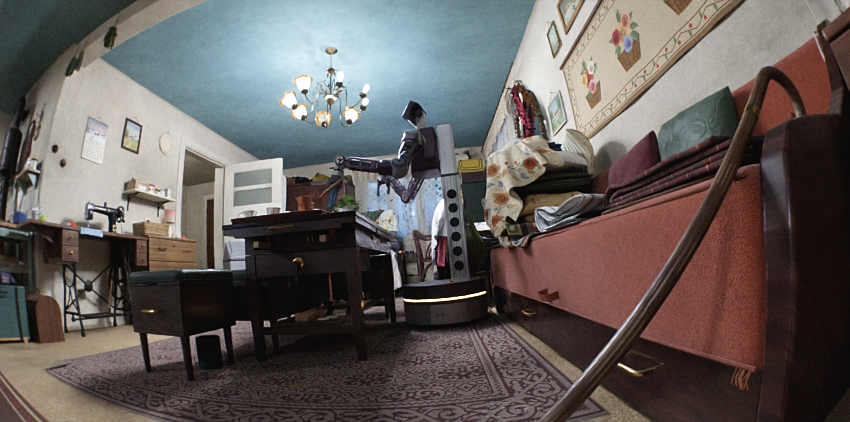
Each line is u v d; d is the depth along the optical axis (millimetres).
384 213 5041
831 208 201
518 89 3120
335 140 4825
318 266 1296
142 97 2468
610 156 1705
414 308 1844
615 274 577
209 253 5630
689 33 901
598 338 732
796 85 430
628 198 598
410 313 1881
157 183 2771
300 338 1764
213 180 5721
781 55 528
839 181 205
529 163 1534
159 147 2796
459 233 1986
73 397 521
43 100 1369
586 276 711
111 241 2019
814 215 200
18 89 1197
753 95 280
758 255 252
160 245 2359
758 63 633
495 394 805
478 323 1856
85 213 1647
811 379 177
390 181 2554
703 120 719
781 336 202
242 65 2637
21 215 1070
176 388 831
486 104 4175
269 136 4300
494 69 3339
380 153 5649
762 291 246
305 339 1732
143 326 945
